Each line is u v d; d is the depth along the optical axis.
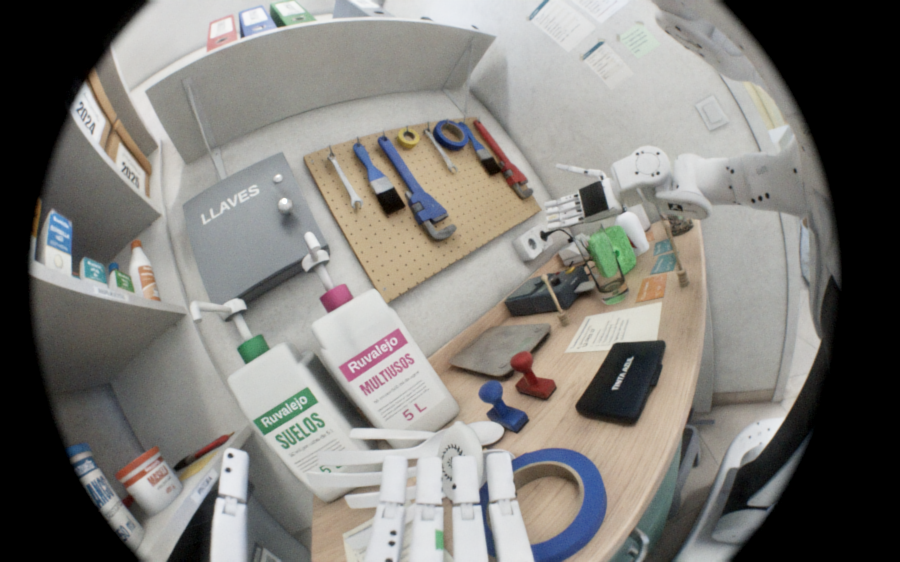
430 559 0.058
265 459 0.348
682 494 0.304
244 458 0.078
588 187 0.420
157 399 0.259
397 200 0.551
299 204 0.429
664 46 0.209
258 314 0.430
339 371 0.293
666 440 0.111
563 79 0.534
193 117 0.281
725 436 0.323
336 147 0.541
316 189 0.524
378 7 0.367
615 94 0.441
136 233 0.278
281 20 0.255
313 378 0.285
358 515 0.207
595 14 0.284
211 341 0.373
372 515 0.202
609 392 0.194
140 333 0.225
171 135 0.264
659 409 0.142
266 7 0.396
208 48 0.175
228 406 0.345
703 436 0.424
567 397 0.250
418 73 0.621
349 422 0.298
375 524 0.078
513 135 0.826
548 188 0.846
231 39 0.199
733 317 0.388
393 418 0.305
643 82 0.346
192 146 0.348
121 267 0.252
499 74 0.687
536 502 0.142
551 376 0.309
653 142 0.438
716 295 0.440
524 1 0.390
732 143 0.216
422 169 0.626
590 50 0.396
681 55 0.186
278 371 0.262
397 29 0.398
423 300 0.580
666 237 0.417
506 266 0.697
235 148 0.445
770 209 0.085
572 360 0.311
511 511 0.085
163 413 0.258
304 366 0.284
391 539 0.069
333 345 0.296
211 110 0.308
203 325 0.370
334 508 0.231
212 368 0.347
